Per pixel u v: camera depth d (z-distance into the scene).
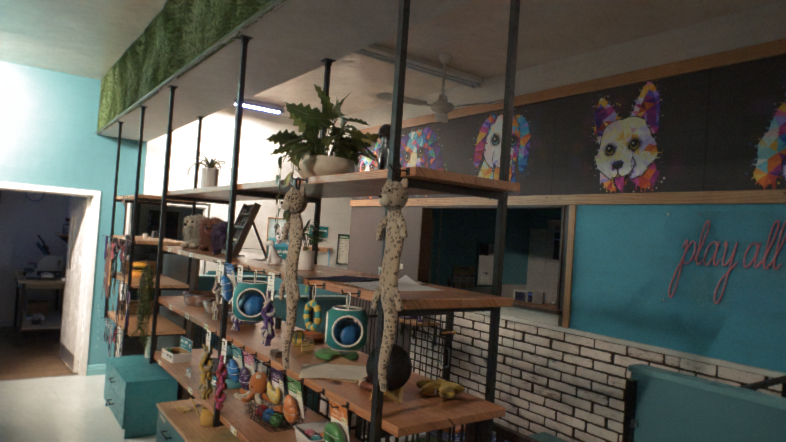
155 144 6.718
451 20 3.935
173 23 3.740
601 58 4.270
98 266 6.388
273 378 2.170
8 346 7.441
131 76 4.888
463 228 8.080
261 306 2.323
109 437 4.606
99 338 6.412
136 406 4.641
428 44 4.453
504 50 4.471
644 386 2.685
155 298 3.800
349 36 2.626
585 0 3.473
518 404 4.657
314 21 2.468
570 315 4.339
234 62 3.173
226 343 2.594
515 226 8.728
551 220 8.650
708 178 3.563
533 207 4.696
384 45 4.547
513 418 4.690
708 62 3.591
